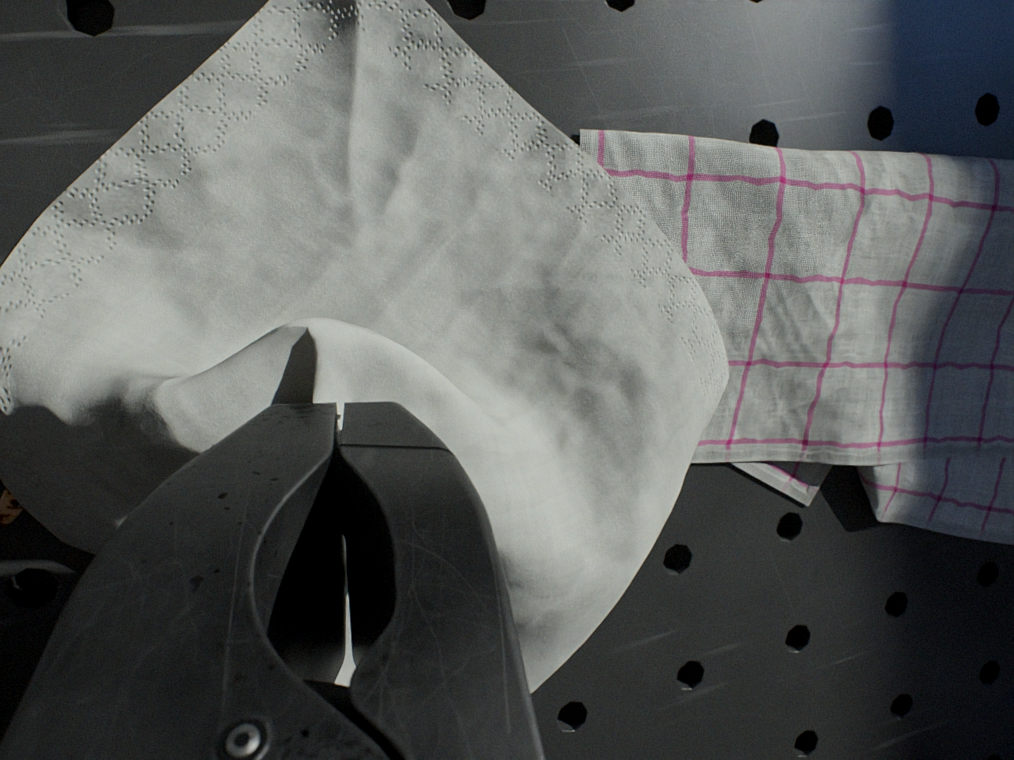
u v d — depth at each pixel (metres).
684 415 0.216
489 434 0.187
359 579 0.141
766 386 0.243
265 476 0.119
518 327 0.216
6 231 0.175
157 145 0.181
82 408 0.159
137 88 0.179
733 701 0.270
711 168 0.219
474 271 0.210
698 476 0.249
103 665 0.084
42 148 0.175
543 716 0.245
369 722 0.082
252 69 0.185
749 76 0.230
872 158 0.233
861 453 0.256
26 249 0.176
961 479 0.285
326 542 0.137
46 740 0.076
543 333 0.216
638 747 0.260
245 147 0.187
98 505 0.176
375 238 0.201
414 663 0.088
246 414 0.161
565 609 0.203
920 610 0.293
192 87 0.181
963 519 0.290
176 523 0.105
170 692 0.082
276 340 0.157
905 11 0.244
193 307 0.188
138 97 0.179
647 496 0.210
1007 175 0.250
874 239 0.235
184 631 0.089
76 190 0.177
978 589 0.301
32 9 0.170
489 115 0.205
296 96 0.189
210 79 0.182
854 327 0.243
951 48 0.252
